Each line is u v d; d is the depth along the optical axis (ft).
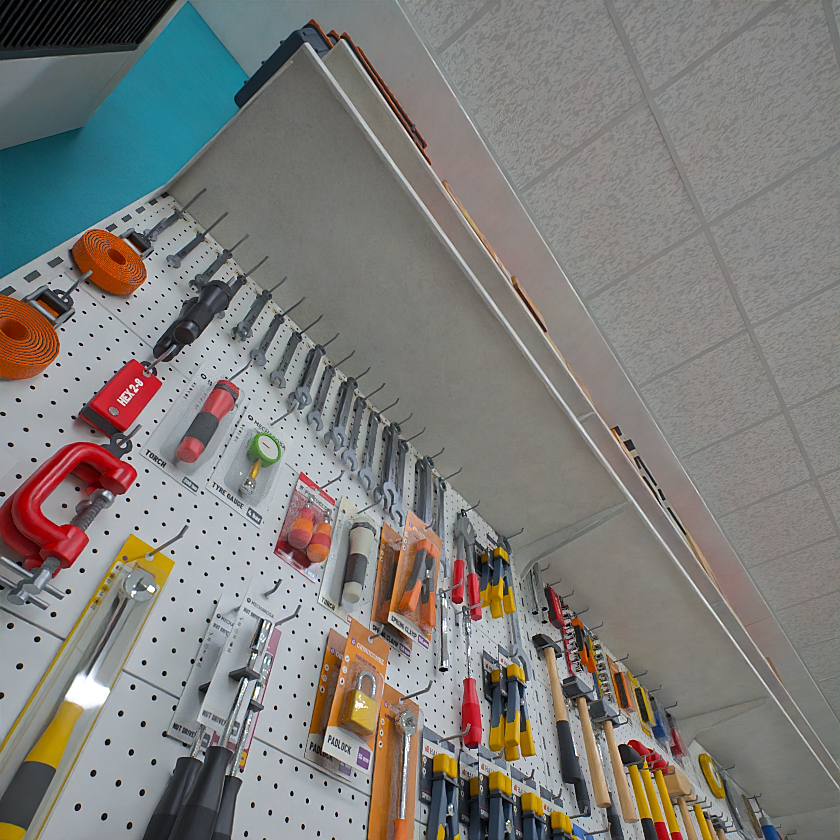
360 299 3.635
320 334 3.799
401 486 3.746
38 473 1.638
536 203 7.465
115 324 2.397
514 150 7.080
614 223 7.600
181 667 1.874
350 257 3.465
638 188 7.319
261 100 2.957
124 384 2.123
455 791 2.604
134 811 1.550
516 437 4.301
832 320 8.390
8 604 1.544
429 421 4.228
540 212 7.535
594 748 4.107
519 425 4.230
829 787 8.107
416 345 3.832
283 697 2.162
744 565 11.855
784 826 8.724
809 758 7.549
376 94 4.074
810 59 6.420
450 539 4.123
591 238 7.732
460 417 4.198
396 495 3.488
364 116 4.182
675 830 4.652
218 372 2.821
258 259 3.488
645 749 4.919
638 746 4.881
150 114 4.133
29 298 1.955
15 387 1.876
